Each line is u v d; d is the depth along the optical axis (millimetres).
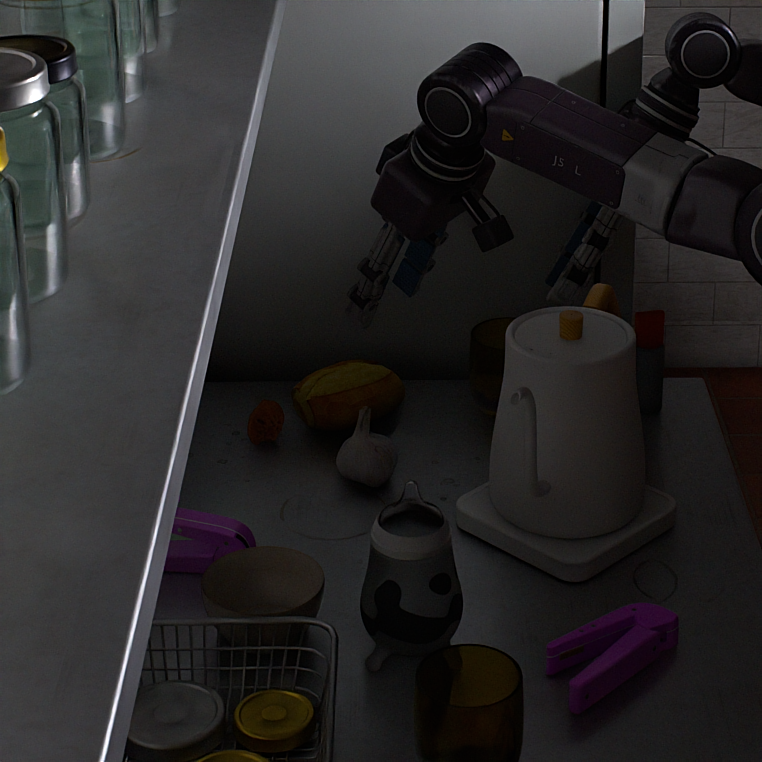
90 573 707
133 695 670
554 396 1576
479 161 1596
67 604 687
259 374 1970
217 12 1449
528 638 1512
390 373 1859
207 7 1463
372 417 1834
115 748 628
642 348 1854
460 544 1645
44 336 902
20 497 759
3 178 829
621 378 1588
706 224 1440
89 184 1053
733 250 1433
